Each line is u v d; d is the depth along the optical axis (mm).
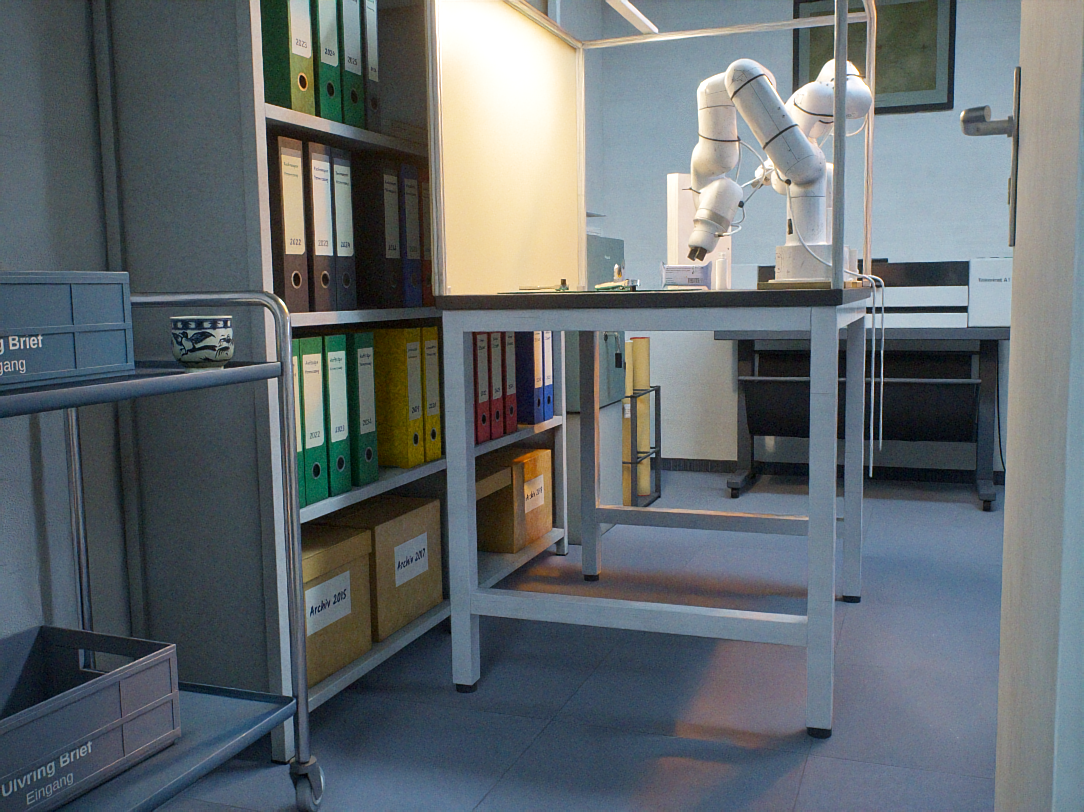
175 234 1892
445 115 2182
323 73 2011
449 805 1762
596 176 4789
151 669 1496
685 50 4690
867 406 3925
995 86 4277
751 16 4575
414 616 2466
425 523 2507
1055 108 690
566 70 2892
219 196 1850
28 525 1803
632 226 4864
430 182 2130
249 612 1930
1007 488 1335
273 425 1863
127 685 1455
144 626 2005
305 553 2049
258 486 1892
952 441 4197
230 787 1840
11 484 1767
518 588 3031
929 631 2595
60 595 1873
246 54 1784
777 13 4537
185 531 1960
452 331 2162
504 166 2489
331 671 2122
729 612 2054
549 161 2781
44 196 1819
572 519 3520
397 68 2532
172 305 1696
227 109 1825
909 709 2124
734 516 2919
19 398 1152
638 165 4822
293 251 1940
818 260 2112
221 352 1570
